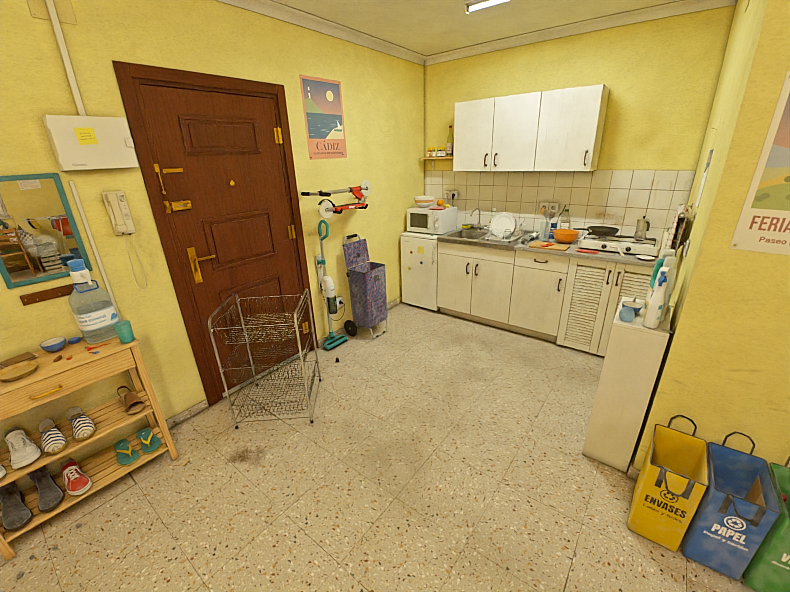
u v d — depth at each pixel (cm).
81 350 164.3
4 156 144.1
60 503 162.8
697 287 137.7
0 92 139.1
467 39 300.9
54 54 149.3
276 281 269.2
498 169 316.2
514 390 251.6
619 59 261.9
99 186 172.5
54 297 166.3
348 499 174.2
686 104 246.8
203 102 202.6
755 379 135.0
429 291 376.5
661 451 161.4
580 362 282.1
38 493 168.1
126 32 167.5
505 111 296.5
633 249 259.6
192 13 187.9
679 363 150.0
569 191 312.8
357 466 193.3
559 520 159.6
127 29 167.5
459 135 328.3
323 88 266.6
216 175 217.6
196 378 234.2
